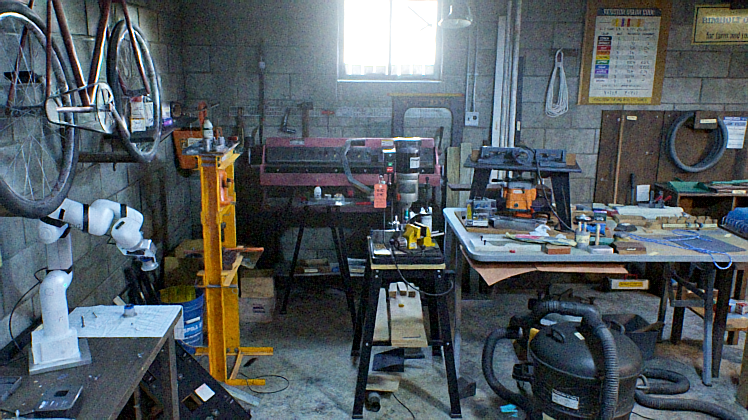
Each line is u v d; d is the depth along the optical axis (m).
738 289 4.248
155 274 4.236
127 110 3.686
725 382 3.814
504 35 4.942
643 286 5.260
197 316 4.061
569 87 5.080
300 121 5.066
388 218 5.274
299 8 4.871
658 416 3.438
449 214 3.944
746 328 3.803
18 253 2.464
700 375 3.894
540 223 3.467
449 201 5.145
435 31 5.021
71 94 2.118
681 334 4.285
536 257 3.141
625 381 2.798
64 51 2.859
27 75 2.101
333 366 3.942
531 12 4.938
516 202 3.611
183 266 4.298
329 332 4.428
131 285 3.647
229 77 4.969
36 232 2.125
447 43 4.974
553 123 5.142
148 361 2.275
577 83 5.075
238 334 4.081
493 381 3.598
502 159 3.520
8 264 2.390
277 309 4.821
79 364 2.214
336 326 4.528
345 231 5.287
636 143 5.183
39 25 1.929
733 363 4.055
